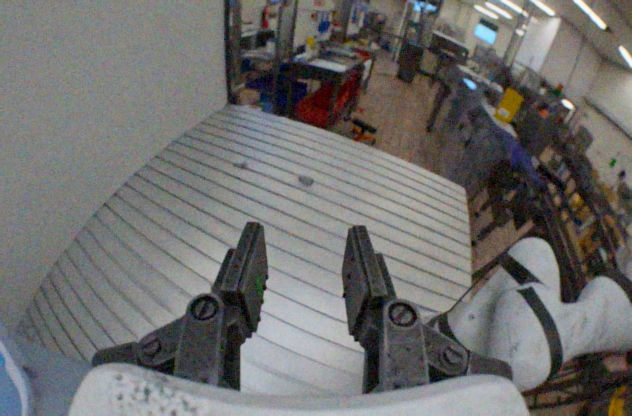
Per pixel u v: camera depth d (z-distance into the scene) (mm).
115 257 494
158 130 733
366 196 772
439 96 2786
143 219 590
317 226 669
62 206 420
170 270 513
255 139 910
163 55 574
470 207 2151
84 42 280
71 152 405
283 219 667
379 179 840
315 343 461
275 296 521
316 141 942
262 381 390
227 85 990
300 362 429
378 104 3426
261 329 465
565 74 3648
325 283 559
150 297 456
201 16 609
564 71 3607
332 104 1842
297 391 385
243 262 73
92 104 415
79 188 473
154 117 684
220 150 831
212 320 55
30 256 309
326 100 2288
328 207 718
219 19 698
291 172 802
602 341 78
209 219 630
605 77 2127
